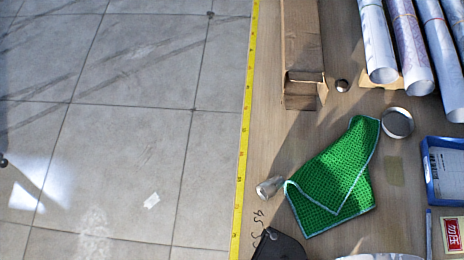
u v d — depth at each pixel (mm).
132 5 2073
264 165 703
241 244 634
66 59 1896
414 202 661
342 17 883
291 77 692
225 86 1784
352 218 651
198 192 1538
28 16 2079
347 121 744
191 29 1967
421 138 723
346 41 846
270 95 776
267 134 733
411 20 771
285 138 729
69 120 1714
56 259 1407
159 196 1532
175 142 1648
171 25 1985
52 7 2104
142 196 1533
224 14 2015
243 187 683
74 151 1636
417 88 749
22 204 1518
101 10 2066
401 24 774
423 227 638
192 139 1654
